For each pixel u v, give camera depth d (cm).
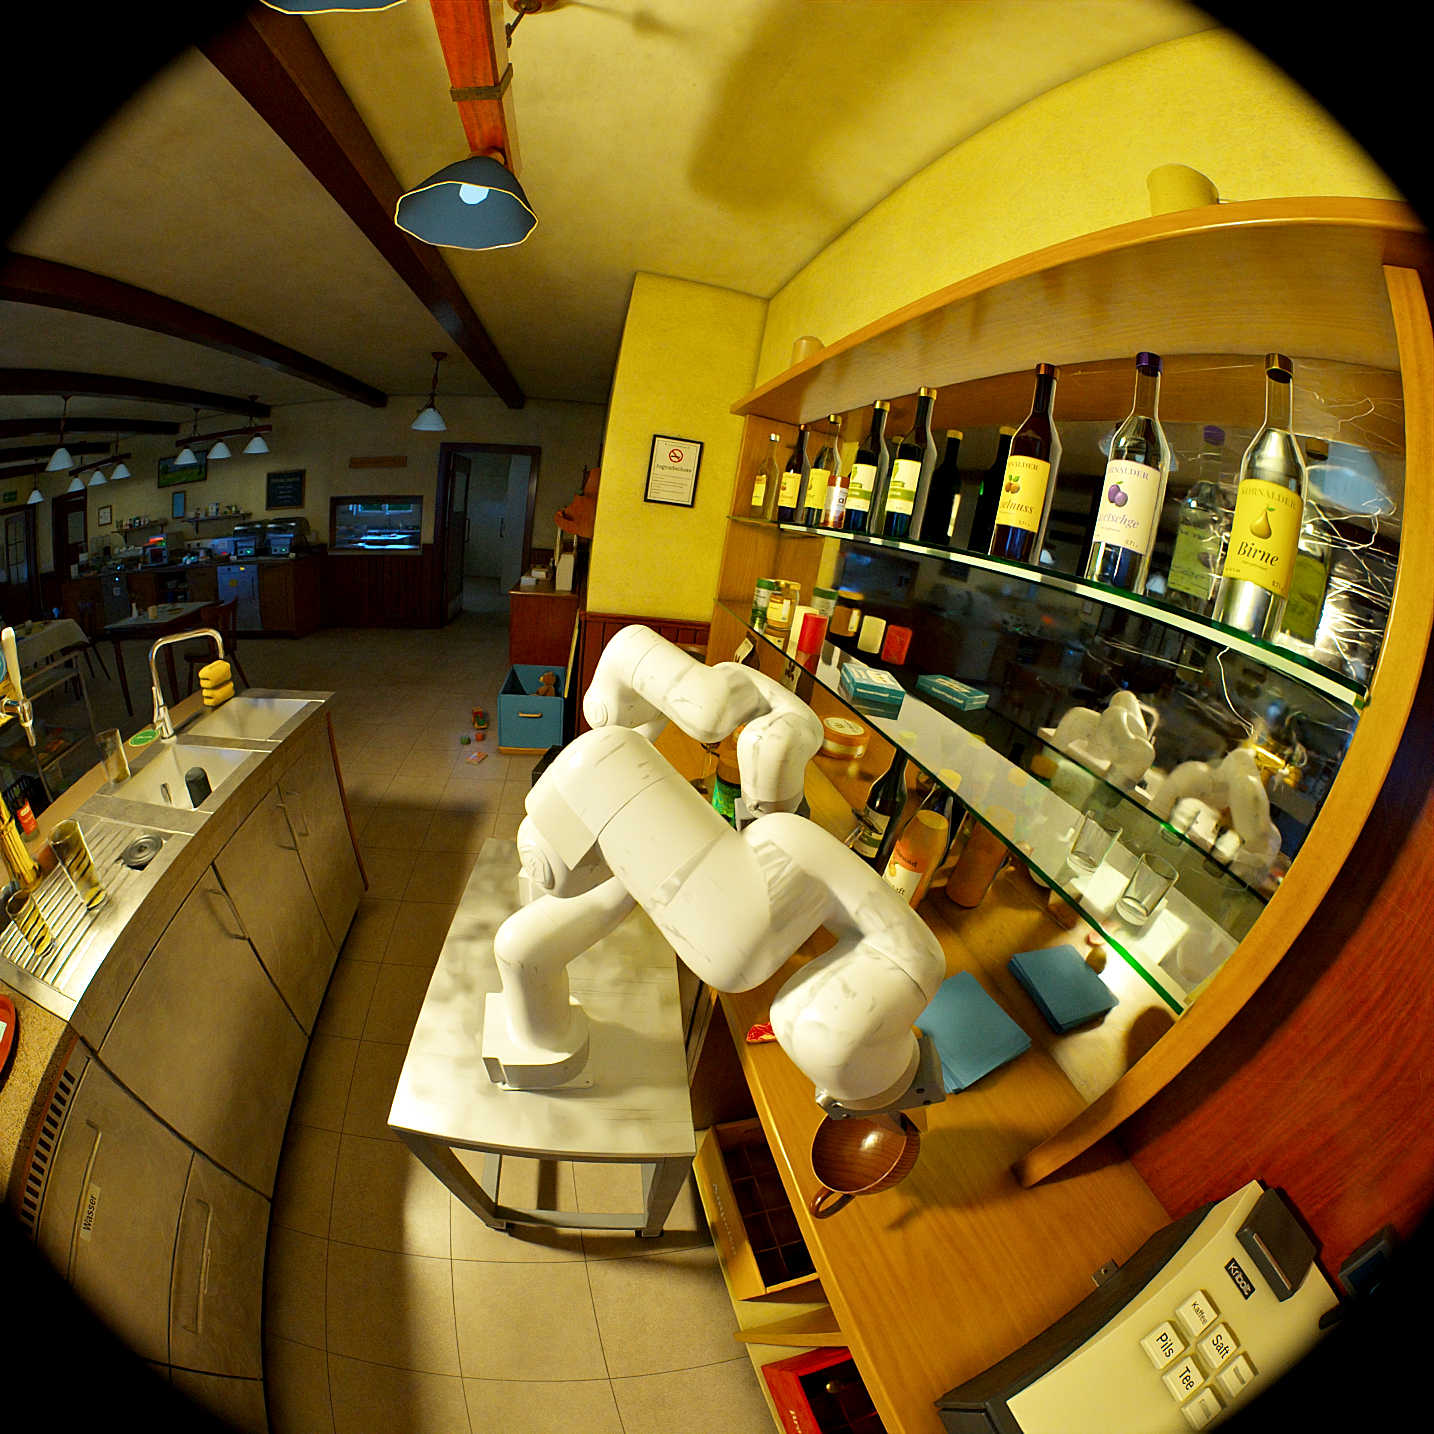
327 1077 93.3
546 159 82.8
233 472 360.4
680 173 93.9
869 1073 24.1
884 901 28.2
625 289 187.7
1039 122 36.1
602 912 52.9
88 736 110.5
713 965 26.4
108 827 50.6
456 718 321.8
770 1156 96.5
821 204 102.9
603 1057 59.5
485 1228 71.8
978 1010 61.2
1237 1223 12.7
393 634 477.6
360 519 770.3
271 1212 48.6
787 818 31.4
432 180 44.6
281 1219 49.1
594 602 231.9
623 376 189.8
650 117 66.5
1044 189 44.9
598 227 128.6
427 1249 61.0
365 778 234.6
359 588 470.7
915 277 88.0
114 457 234.0
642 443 205.7
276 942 88.4
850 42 33.1
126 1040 30.4
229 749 87.9
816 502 115.0
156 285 64.4
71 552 293.9
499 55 24.3
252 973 74.9
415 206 52.8
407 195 46.3
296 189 59.6
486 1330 46.1
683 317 182.9
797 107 58.9
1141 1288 14.1
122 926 37.1
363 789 225.4
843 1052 23.2
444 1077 50.0
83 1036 21.3
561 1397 34.1
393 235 98.2
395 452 423.5
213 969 60.9
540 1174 90.2
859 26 27.6
